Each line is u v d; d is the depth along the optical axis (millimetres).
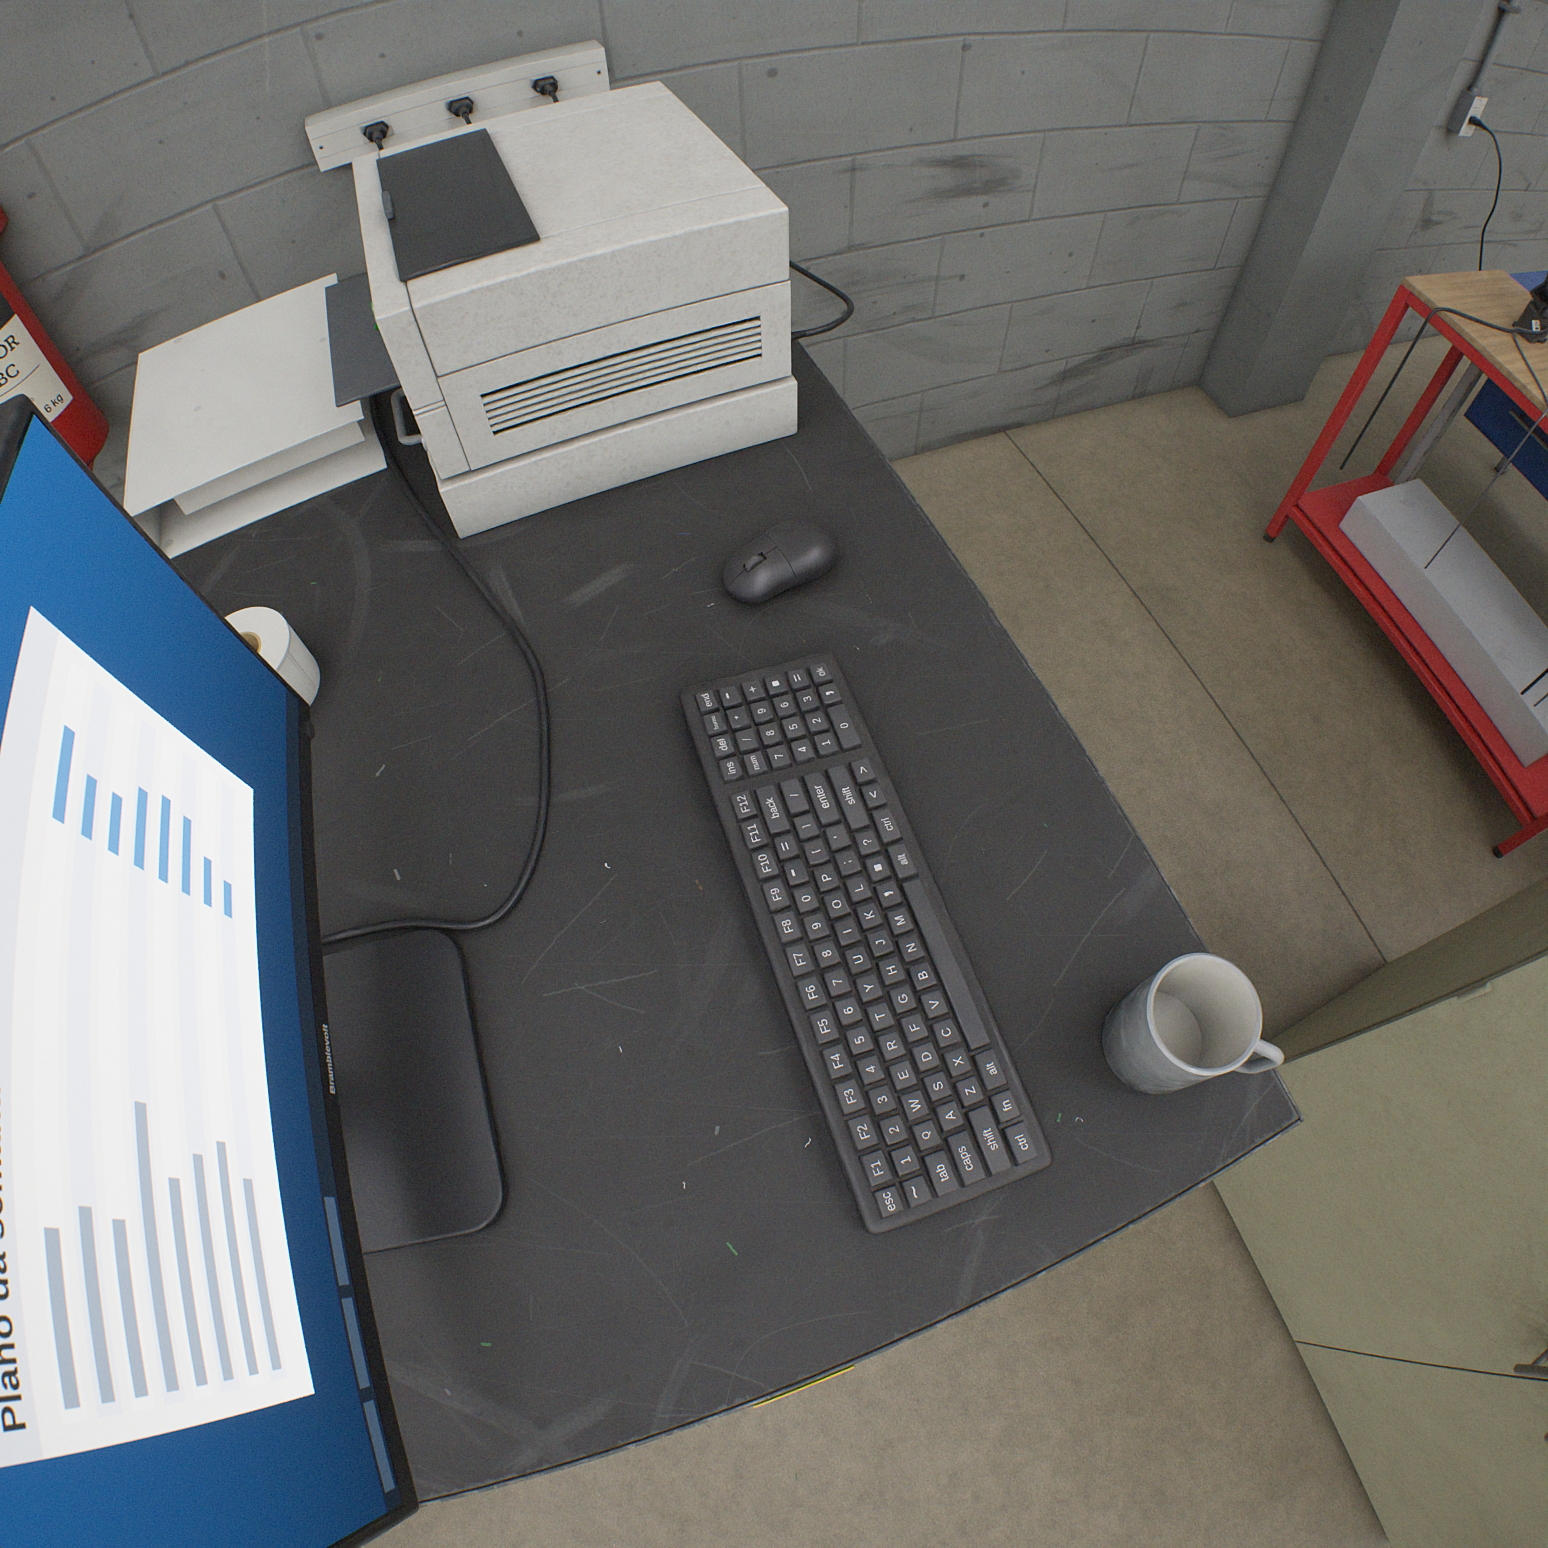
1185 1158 553
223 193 993
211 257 1060
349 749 723
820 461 880
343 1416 344
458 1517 1032
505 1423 473
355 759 718
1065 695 1740
